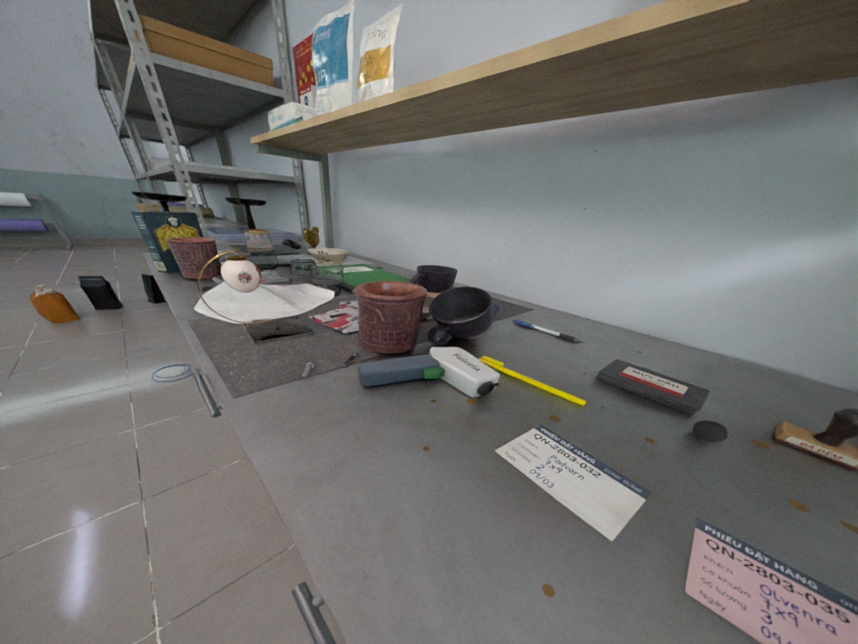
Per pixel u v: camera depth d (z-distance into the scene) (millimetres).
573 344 524
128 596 698
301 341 462
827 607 177
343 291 739
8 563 742
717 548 206
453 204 847
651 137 503
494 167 721
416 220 976
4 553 761
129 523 849
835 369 447
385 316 391
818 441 298
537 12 556
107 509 882
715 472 271
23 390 1354
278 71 1260
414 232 1002
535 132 629
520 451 278
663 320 582
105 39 1526
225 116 1668
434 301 493
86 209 4514
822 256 420
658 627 164
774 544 212
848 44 273
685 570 192
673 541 209
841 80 364
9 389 1354
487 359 433
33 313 2144
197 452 1096
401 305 382
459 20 661
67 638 627
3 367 1508
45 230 4096
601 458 277
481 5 619
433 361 374
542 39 565
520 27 583
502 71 373
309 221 1541
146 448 1098
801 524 228
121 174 4540
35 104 3770
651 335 605
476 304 514
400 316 394
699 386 415
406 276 946
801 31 260
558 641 156
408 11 741
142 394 1383
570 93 424
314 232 1135
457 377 357
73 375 1485
